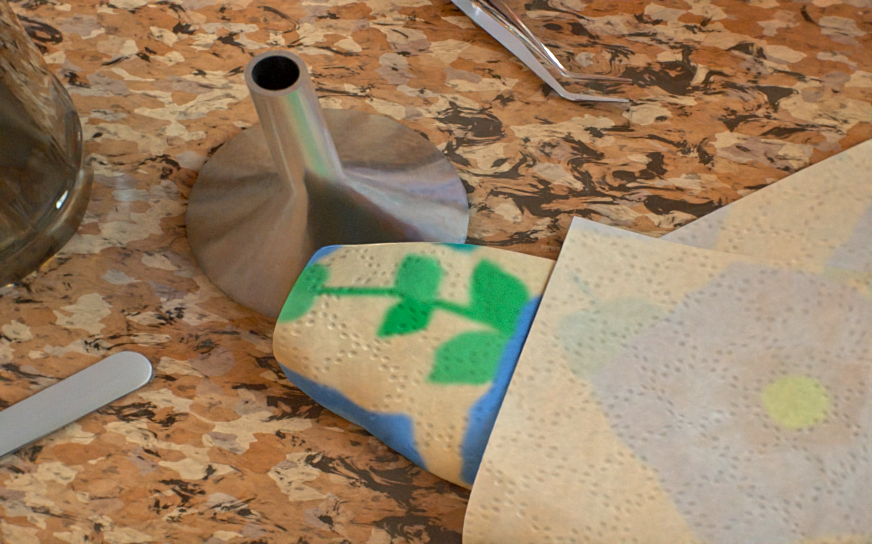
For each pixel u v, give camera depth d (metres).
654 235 0.388
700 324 0.371
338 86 0.402
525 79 0.401
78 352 0.383
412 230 0.374
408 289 0.365
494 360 0.366
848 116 0.396
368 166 0.366
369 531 0.368
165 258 0.389
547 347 0.368
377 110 0.399
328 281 0.356
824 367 0.361
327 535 0.368
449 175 0.387
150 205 0.393
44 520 0.370
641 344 0.369
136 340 0.383
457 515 0.368
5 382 0.381
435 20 0.406
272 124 0.315
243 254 0.374
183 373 0.380
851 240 0.383
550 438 0.357
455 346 0.366
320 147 0.332
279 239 0.367
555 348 0.368
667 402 0.361
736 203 0.388
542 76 0.398
